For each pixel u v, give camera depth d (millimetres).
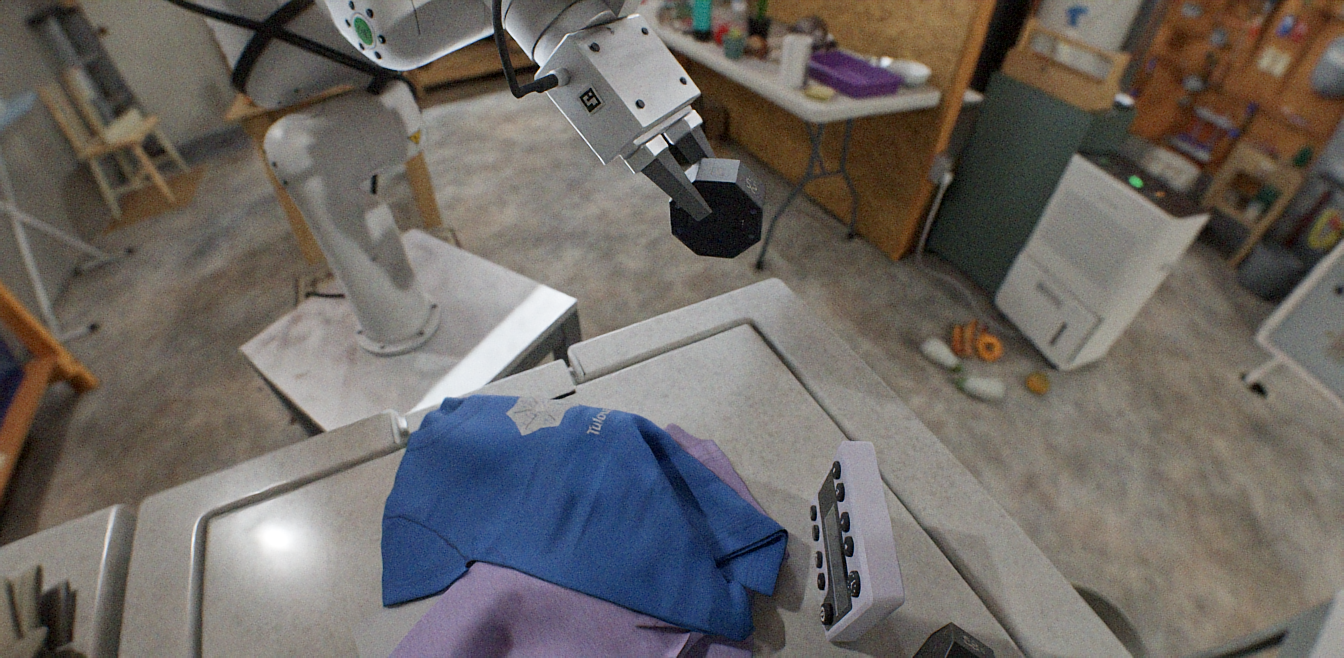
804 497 388
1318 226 1567
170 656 283
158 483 1331
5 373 1247
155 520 352
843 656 307
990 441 1489
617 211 2357
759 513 358
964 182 1854
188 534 347
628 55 309
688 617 308
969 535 362
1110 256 1348
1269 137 2032
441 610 306
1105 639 299
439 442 403
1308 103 1808
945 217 1997
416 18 302
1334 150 1778
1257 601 1069
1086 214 1393
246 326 1826
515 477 384
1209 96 2240
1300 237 2048
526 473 383
